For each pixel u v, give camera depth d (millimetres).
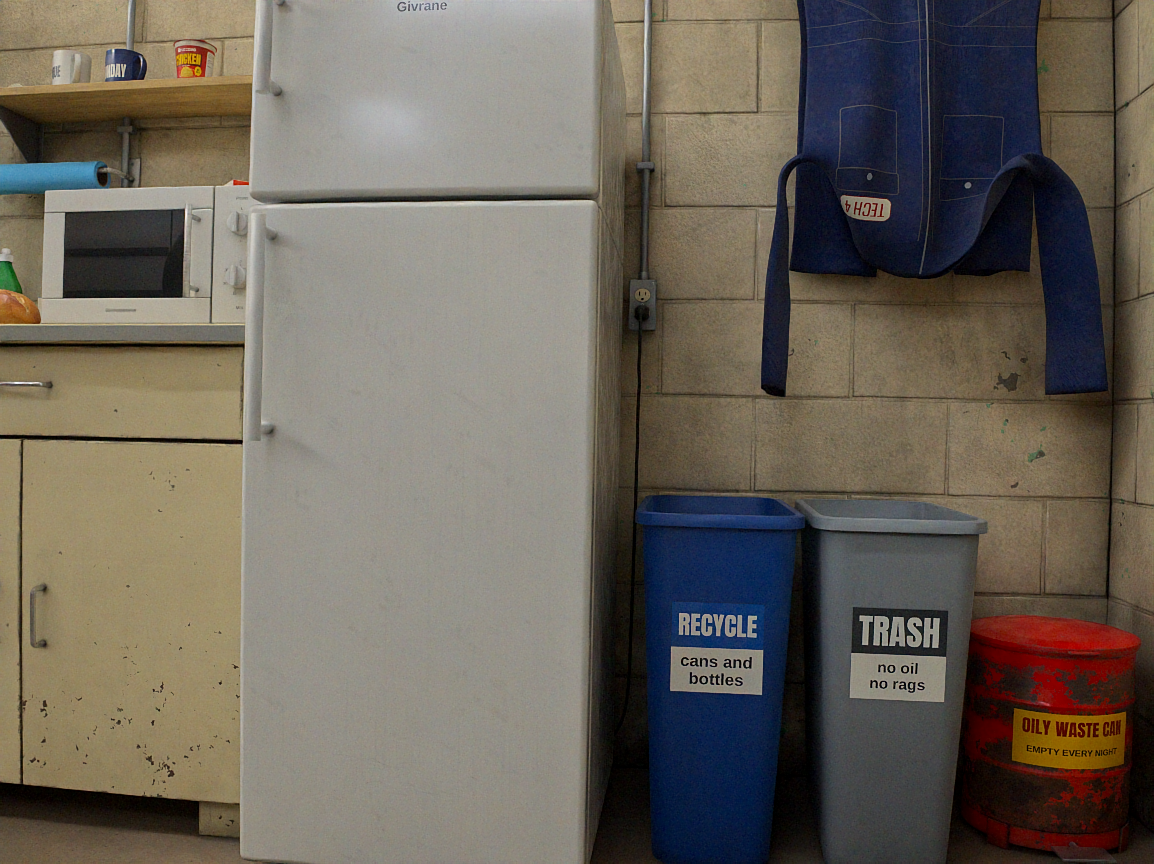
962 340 2029
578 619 1448
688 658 1602
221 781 1661
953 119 1916
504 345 1459
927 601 1552
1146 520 1832
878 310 2049
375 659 1484
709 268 2090
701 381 2092
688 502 2061
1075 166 2000
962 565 1542
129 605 1679
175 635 1670
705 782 1610
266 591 1504
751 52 2077
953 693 1556
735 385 2084
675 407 2099
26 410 1701
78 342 1667
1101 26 1992
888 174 1895
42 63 2268
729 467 2086
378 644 1483
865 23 1894
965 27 1900
